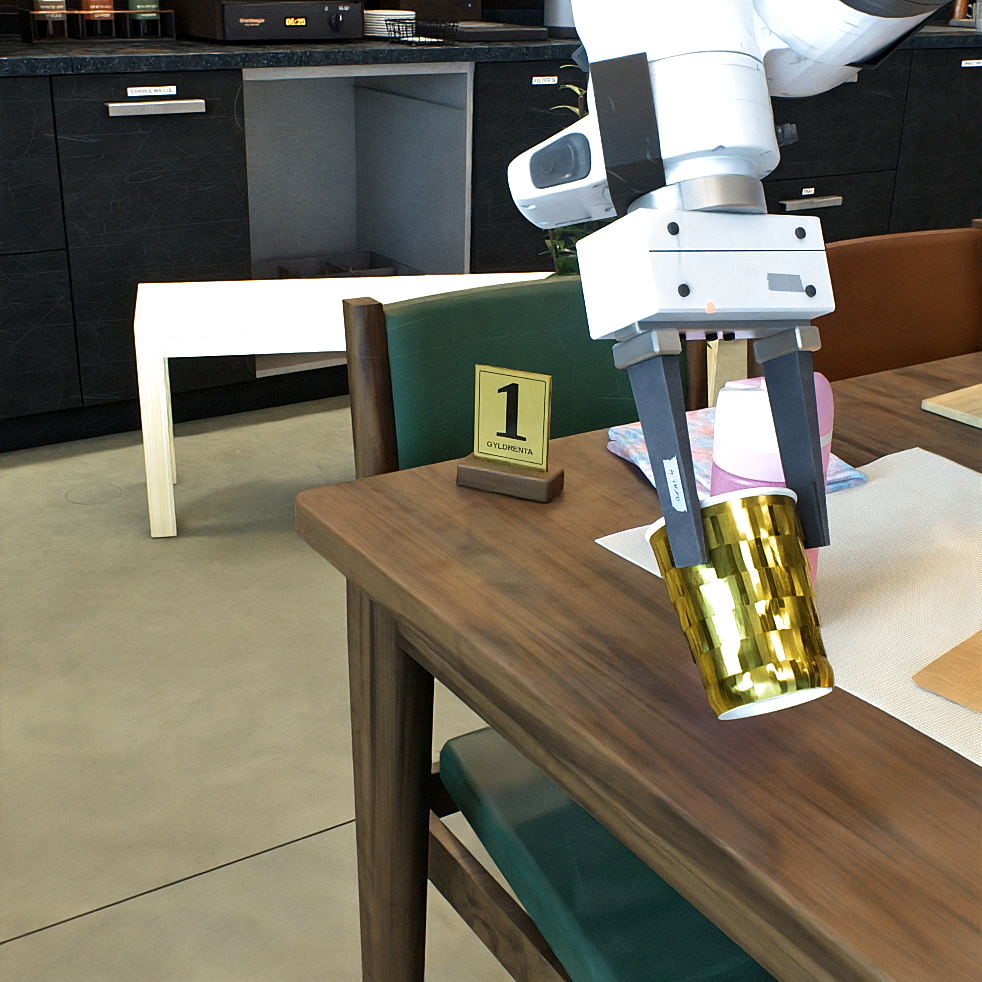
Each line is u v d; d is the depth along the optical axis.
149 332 2.561
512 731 0.901
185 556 2.649
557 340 1.270
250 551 2.677
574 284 1.272
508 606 0.866
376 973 1.172
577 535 0.972
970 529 0.996
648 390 0.621
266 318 2.620
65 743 2.032
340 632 2.374
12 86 2.823
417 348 1.177
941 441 1.176
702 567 0.622
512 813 1.138
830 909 0.601
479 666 0.818
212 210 3.152
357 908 1.702
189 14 3.322
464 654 0.832
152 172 3.045
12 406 3.053
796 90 0.701
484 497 1.035
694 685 0.779
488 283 2.927
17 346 3.013
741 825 0.656
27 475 3.023
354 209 4.089
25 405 3.069
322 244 4.071
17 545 2.679
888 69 4.188
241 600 2.480
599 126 0.621
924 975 0.563
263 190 3.909
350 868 1.774
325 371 3.544
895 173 4.369
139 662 2.261
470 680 0.832
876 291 1.484
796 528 0.635
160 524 2.715
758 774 0.697
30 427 3.164
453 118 3.517
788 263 0.647
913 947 0.579
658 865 0.781
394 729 1.065
